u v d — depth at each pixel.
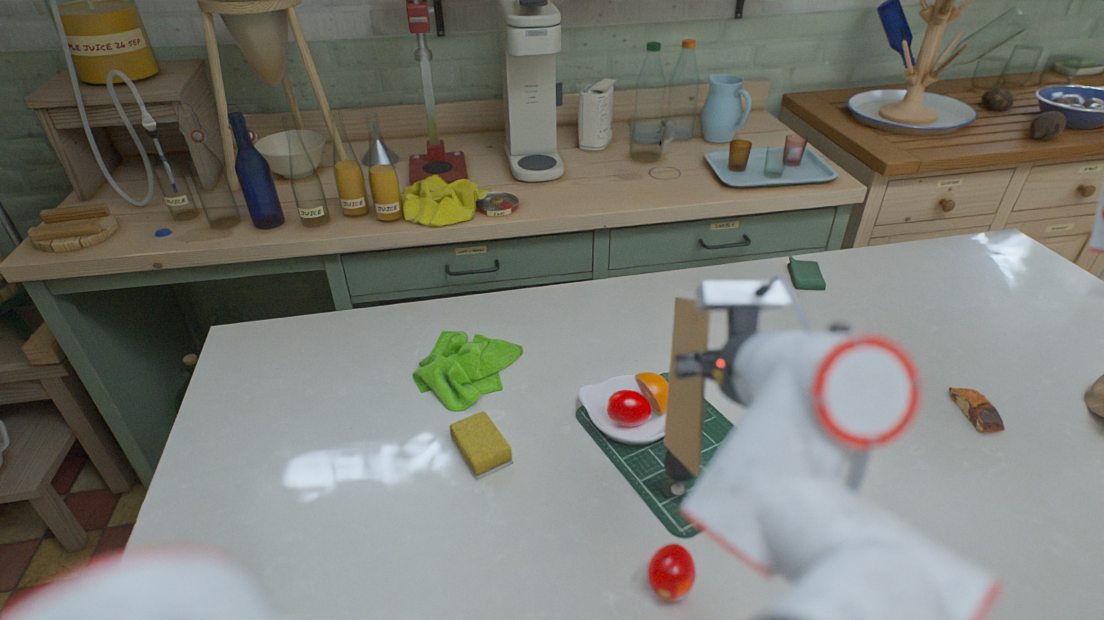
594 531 0.927
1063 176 1.802
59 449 1.766
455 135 1.965
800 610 0.355
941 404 1.124
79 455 2.114
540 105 1.687
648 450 1.043
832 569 0.396
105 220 1.502
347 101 1.898
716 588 0.856
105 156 1.738
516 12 1.492
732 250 1.709
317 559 0.900
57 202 1.934
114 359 1.713
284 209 1.582
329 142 1.931
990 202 1.813
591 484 0.994
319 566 0.891
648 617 0.825
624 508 0.958
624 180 1.689
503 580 0.869
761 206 1.607
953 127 1.759
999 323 1.304
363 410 1.132
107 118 1.537
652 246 1.660
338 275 1.557
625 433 1.067
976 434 1.068
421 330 1.315
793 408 0.474
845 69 2.096
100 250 1.433
